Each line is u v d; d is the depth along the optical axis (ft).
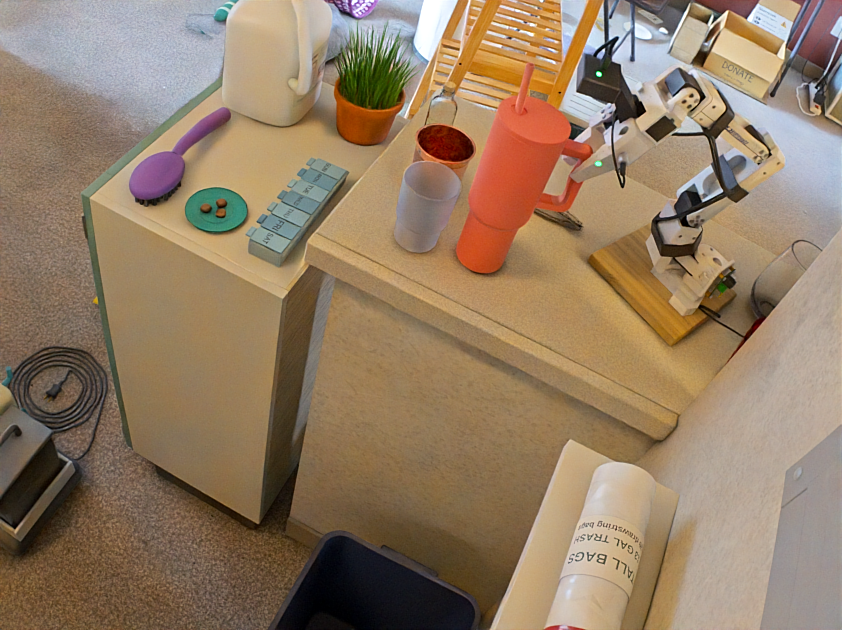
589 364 2.926
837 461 1.415
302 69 3.428
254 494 4.824
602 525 2.064
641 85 2.506
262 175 3.653
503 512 3.919
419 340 3.235
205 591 4.950
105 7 8.894
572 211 3.469
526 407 3.240
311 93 3.914
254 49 3.551
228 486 4.927
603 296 3.172
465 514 4.099
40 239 6.450
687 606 1.871
